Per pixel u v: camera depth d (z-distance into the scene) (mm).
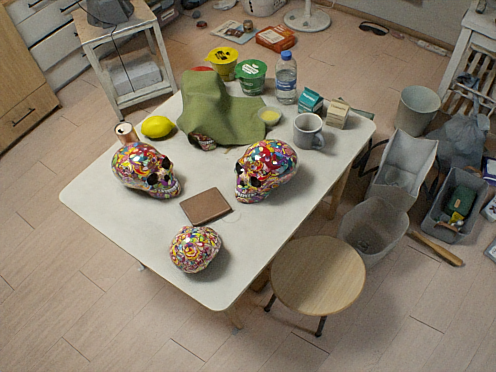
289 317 1567
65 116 2306
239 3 2897
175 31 2725
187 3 2839
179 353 1500
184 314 1597
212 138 1146
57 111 2338
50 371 1449
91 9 1708
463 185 1788
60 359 1483
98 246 1798
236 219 1052
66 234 1842
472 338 1430
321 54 2483
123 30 1739
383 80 2320
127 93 2165
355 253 1251
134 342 1531
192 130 1094
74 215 1902
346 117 1178
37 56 2076
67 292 1669
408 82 2304
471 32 1540
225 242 1015
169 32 2723
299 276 1220
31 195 1986
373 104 2209
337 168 1125
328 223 1804
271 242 1008
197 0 2826
